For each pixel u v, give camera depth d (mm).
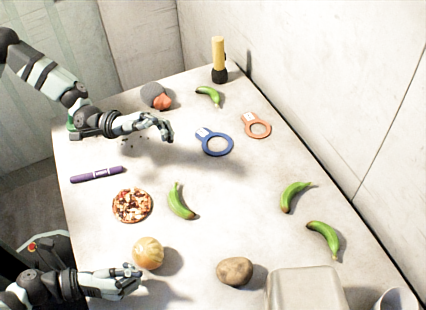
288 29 724
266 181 763
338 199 719
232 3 937
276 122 877
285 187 749
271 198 734
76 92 721
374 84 535
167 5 1462
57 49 1508
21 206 1774
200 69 1037
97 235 698
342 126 674
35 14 1327
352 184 711
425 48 401
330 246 637
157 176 790
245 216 710
